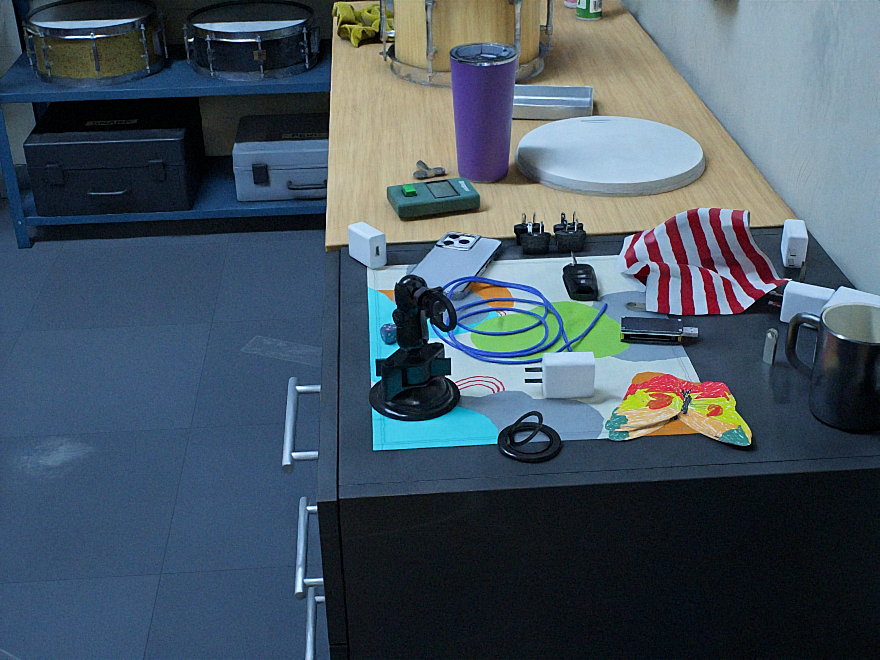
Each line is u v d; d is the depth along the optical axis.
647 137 1.694
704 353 1.208
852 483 1.040
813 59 1.475
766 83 1.652
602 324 1.262
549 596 1.080
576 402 1.130
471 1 1.907
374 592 1.062
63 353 3.009
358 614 1.074
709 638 1.120
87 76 3.362
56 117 3.598
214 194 3.645
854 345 1.037
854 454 1.051
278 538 2.358
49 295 3.289
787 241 1.359
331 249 1.453
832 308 1.090
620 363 1.192
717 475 1.027
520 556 1.054
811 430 1.085
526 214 1.518
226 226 3.677
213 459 2.597
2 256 3.512
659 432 1.084
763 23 1.652
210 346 3.029
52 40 3.328
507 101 1.560
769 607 1.106
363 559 1.042
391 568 1.050
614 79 2.003
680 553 1.065
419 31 1.960
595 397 1.137
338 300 1.329
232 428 2.701
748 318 1.271
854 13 1.345
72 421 2.736
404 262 1.402
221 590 2.228
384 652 1.099
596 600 1.086
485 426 1.097
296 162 3.537
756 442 1.070
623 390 1.148
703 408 1.109
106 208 3.513
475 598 1.074
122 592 2.227
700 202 1.544
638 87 1.963
